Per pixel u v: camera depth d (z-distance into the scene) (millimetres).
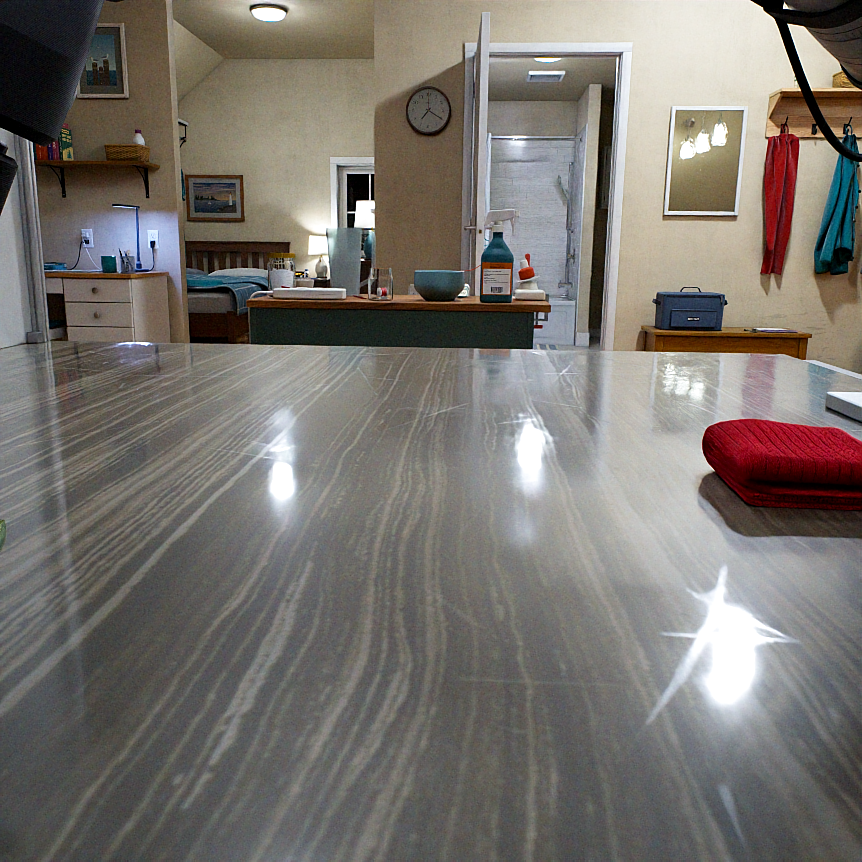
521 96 7906
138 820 223
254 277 7620
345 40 7437
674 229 4881
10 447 632
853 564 414
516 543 438
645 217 4876
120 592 370
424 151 4869
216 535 445
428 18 4706
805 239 4848
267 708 278
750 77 4671
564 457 623
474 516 482
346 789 237
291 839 217
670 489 542
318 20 6797
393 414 777
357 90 8209
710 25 4624
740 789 239
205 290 6938
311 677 299
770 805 232
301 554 418
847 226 4662
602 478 566
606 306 5005
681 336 4661
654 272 4943
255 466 586
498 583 385
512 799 233
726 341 4652
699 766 250
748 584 388
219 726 267
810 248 4858
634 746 259
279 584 381
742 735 266
